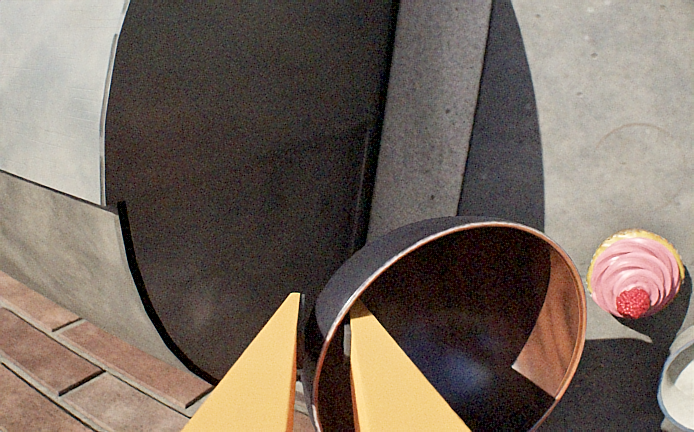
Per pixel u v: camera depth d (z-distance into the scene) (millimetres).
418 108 387
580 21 319
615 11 307
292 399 133
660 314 339
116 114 182
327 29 298
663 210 324
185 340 269
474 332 244
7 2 209
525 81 347
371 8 340
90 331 598
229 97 238
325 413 191
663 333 340
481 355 240
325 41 299
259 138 268
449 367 243
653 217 328
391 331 243
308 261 376
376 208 423
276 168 307
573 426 388
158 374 539
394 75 388
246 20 232
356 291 162
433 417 107
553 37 330
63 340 574
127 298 238
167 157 212
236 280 299
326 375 209
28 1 201
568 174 349
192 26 203
